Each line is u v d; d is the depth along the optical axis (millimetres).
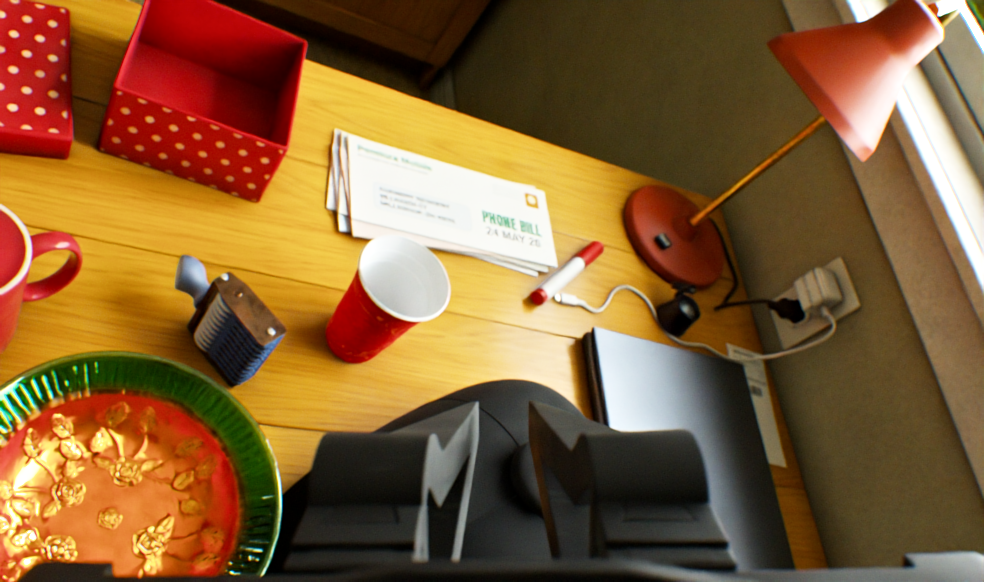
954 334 834
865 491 901
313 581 103
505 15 1894
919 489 849
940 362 841
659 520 135
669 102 1322
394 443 145
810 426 978
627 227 1028
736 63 1207
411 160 877
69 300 627
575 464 157
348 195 810
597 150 1469
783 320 1036
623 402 843
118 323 638
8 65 665
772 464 955
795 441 992
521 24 1817
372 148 856
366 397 719
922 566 124
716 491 849
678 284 973
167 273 680
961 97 979
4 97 649
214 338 643
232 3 1935
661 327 971
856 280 963
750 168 1142
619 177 1081
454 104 2034
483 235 877
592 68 1536
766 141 1126
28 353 592
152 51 780
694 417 887
